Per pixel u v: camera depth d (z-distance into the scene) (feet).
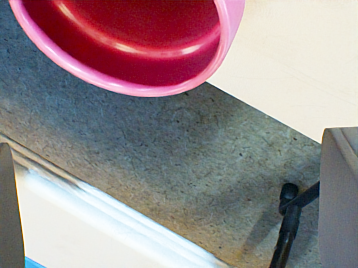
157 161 6.124
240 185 6.022
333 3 1.872
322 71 2.050
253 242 6.557
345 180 0.323
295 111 2.195
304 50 2.015
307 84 2.102
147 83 1.690
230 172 5.940
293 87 2.127
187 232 6.757
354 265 0.311
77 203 3.011
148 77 1.704
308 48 2.006
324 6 1.888
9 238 0.353
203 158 5.915
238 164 5.838
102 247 3.120
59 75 5.714
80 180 3.063
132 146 6.081
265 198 6.047
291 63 2.064
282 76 2.110
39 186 2.971
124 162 6.273
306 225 6.145
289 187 5.780
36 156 3.023
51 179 3.009
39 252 3.332
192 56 1.687
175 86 1.641
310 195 5.371
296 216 5.455
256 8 1.961
